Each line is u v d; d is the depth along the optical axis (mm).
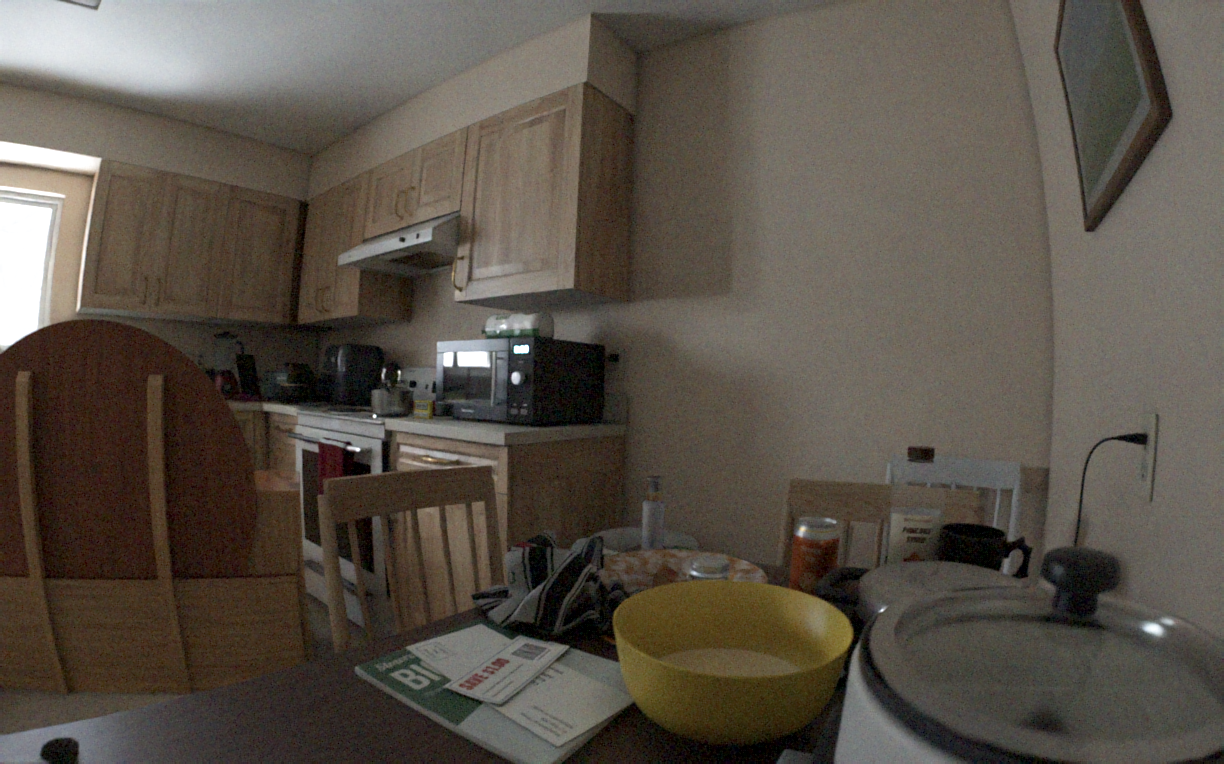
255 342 3073
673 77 1985
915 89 1497
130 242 2151
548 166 1888
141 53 1630
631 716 463
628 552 916
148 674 1309
